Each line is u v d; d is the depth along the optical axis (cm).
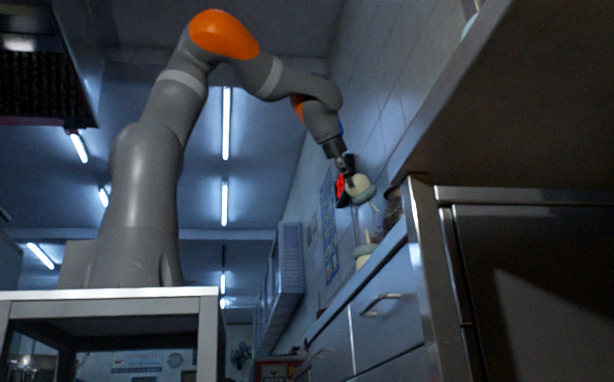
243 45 134.6
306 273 499.0
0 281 250.6
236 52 134.4
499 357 68.3
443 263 59.9
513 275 74.3
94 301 84.1
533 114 54.2
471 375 67.4
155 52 388.9
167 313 84.5
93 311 83.4
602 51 45.5
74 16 217.8
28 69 244.1
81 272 98.7
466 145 59.4
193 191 619.5
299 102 155.2
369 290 114.9
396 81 245.8
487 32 43.2
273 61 144.3
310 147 491.0
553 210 80.7
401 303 94.2
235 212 683.6
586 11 40.9
